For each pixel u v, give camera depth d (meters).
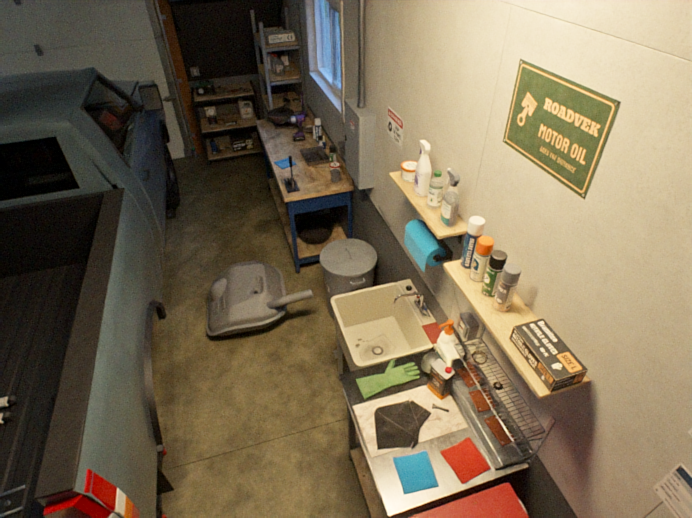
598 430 1.450
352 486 2.741
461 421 2.104
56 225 2.862
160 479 2.341
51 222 2.839
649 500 1.291
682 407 1.122
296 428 3.051
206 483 2.768
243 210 5.194
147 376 2.276
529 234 1.600
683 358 1.092
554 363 1.409
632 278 1.197
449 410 2.150
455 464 1.938
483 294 1.752
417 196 2.222
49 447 1.505
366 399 2.208
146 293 2.668
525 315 1.665
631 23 1.042
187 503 2.676
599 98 1.177
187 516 2.618
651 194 1.088
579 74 1.227
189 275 4.314
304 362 3.485
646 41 1.015
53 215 2.814
